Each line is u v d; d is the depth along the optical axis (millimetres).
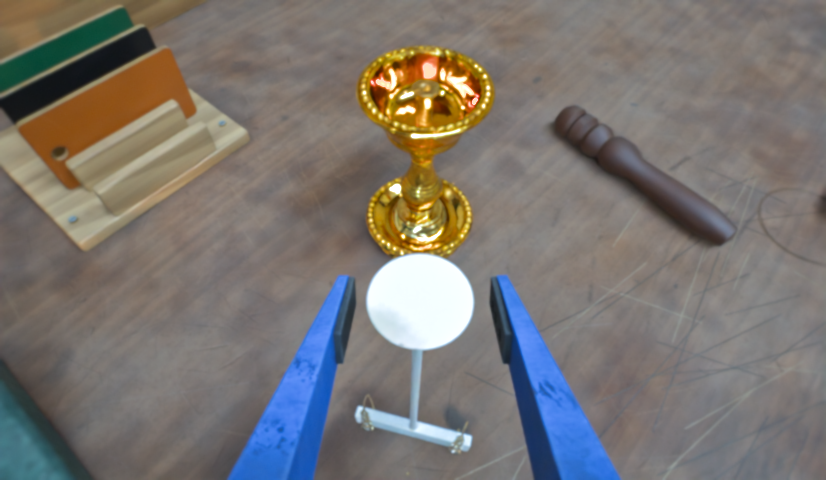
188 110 359
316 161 356
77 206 318
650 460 251
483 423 260
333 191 342
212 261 310
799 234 329
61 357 275
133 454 248
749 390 272
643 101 397
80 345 279
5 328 283
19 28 361
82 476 228
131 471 244
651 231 328
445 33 440
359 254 314
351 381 270
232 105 386
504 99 395
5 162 337
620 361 279
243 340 282
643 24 452
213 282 302
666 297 302
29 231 319
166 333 283
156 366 273
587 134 347
